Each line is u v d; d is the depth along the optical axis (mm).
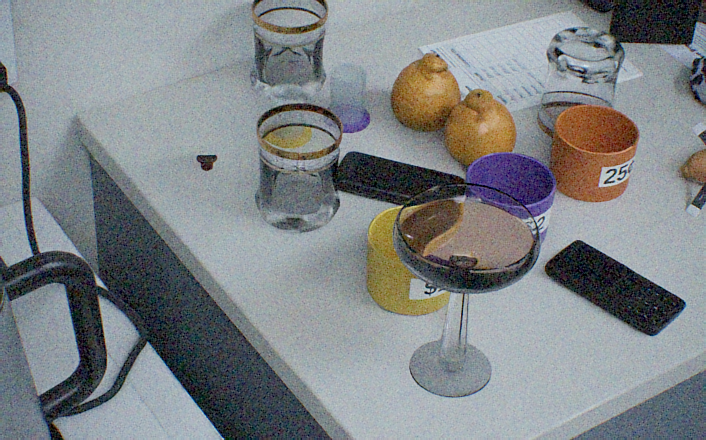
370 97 1524
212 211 1368
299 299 1280
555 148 1398
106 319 1320
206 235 1340
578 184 1393
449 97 1447
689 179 1441
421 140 1470
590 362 1236
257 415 1350
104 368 1158
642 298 1280
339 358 1226
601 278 1300
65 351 1286
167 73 1521
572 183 1396
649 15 1605
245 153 1439
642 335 1264
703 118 1525
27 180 1289
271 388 1300
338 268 1314
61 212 1544
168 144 1445
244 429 1392
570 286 1299
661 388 1246
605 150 1450
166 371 1274
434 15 1657
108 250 1565
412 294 1250
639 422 1288
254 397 1342
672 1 1594
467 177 1326
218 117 1484
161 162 1422
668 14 1605
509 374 1220
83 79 1463
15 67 1343
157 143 1445
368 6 1630
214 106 1499
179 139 1452
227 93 1518
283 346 1234
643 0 1593
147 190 1387
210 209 1370
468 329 1260
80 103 1478
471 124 1397
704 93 1533
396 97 1456
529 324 1269
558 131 1389
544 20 1653
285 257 1322
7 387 1042
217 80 1535
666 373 1236
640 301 1277
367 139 1467
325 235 1348
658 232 1375
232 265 1310
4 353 1031
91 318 1116
